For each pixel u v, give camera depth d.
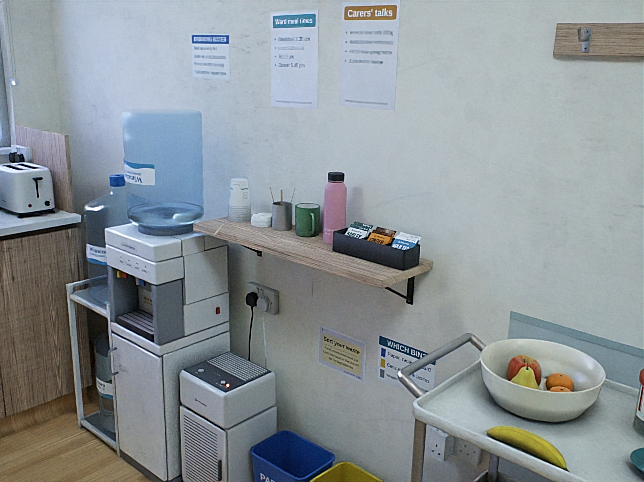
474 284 1.826
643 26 1.407
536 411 1.350
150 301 2.472
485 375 1.426
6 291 2.644
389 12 1.843
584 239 1.596
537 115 1.616
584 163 1.561
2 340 2.673
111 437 2.735
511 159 1.683
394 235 1.980
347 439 2.285
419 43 1.798
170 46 2.530
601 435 1.339
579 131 1.555
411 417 2.071
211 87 2.415
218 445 2.251
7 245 2.609
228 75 2.339
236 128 2.365
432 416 1.359
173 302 2.294
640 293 1.532
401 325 2.028
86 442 2.767
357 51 1.942
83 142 3.108
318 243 2.048
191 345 2.399
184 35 2.462
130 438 2.551
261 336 2.493
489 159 1.724
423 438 1.411
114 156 2.949
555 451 1.227
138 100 2.741
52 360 2.856
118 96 2.836
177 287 2.294
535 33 1.581
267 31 2.172
